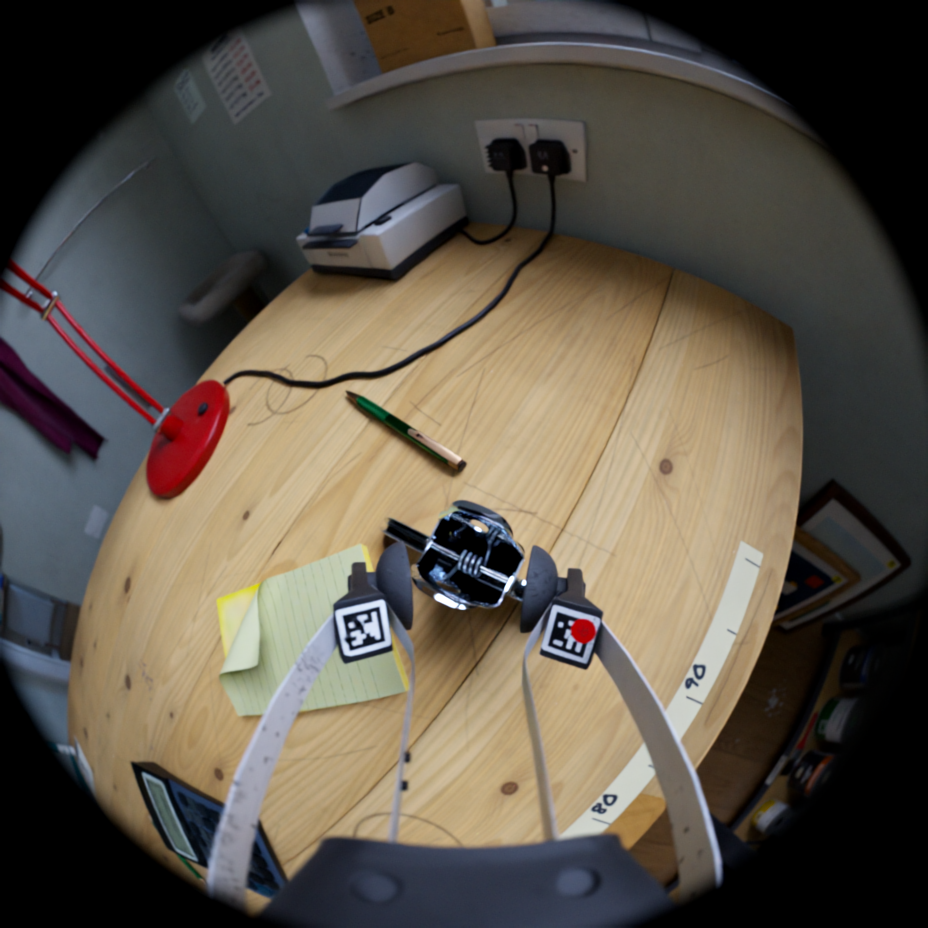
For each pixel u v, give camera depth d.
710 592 0.162
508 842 0.113
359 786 0.147
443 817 0.130
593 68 0.131
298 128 0.349
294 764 0.158
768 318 0.241
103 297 0.566
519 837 0.114
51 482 0.577
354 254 0.352
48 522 0.575
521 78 0.181
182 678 0.199
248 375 0.356
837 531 0.335
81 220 0.281
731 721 0.533
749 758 0.431
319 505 0.249
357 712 0.175
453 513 0.156
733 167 0.146
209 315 0.732
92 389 0.674
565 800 0.123
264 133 0.369
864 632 0.364
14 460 0.374
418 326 0.318
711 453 0.200
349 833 0.126
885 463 0.189
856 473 0.260
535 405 0.249
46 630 0.974
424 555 0.165
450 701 0.170
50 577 0.579
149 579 0.257
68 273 0.374
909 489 0.142
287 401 0.312
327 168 0.441
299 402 0.307
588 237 0.359
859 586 0.309
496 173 0.338
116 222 0.446
